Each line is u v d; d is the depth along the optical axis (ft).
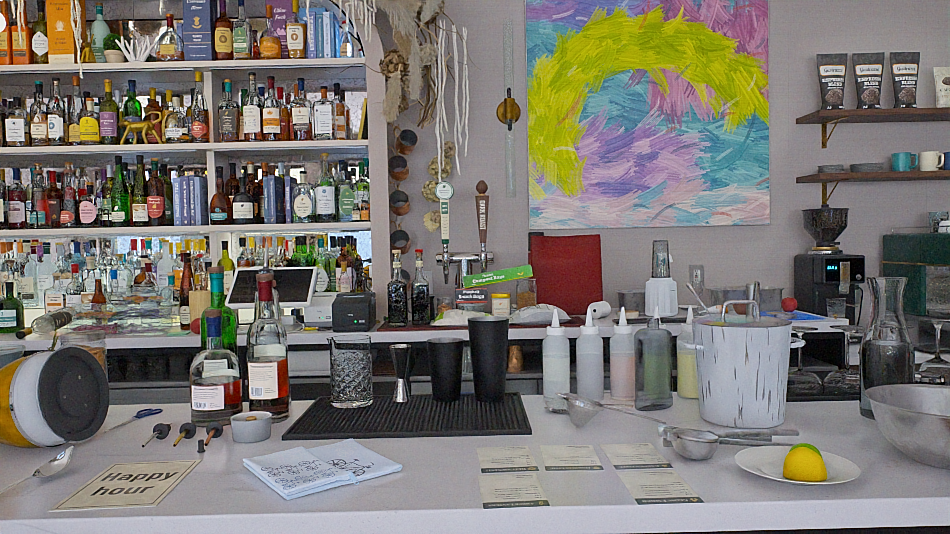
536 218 11.018
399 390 4.927
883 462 3.499
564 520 3.018
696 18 10.919
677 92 10.960
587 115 10.964
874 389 3.786
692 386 4.923
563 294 10.297
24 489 3.386
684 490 3.171
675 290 9.905
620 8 10.906
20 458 3.888
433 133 11.102
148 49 10.206
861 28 11.085
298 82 10.215
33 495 3.301
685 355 4.935
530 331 8.922
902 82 10.705
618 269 11.201
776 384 4.132
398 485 3.326
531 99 10.949
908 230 11.209
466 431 4.128
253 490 3.302
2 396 3.843
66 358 4.084
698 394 4.435
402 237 10.529
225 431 4.354
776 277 11.223
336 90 10.761
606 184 11.006
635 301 10.344
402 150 10.355
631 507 3.019
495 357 4.796
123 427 4.505
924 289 10.109
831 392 4.917
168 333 9.271
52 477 3.503
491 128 11.105
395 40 10.081
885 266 10.974
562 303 10.302
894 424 3.417
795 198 11.178
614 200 11.016
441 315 9.181
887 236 10.909
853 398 4.782
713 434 3.627
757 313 4.350
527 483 3.306
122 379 9.185
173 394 9.006
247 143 10.131
